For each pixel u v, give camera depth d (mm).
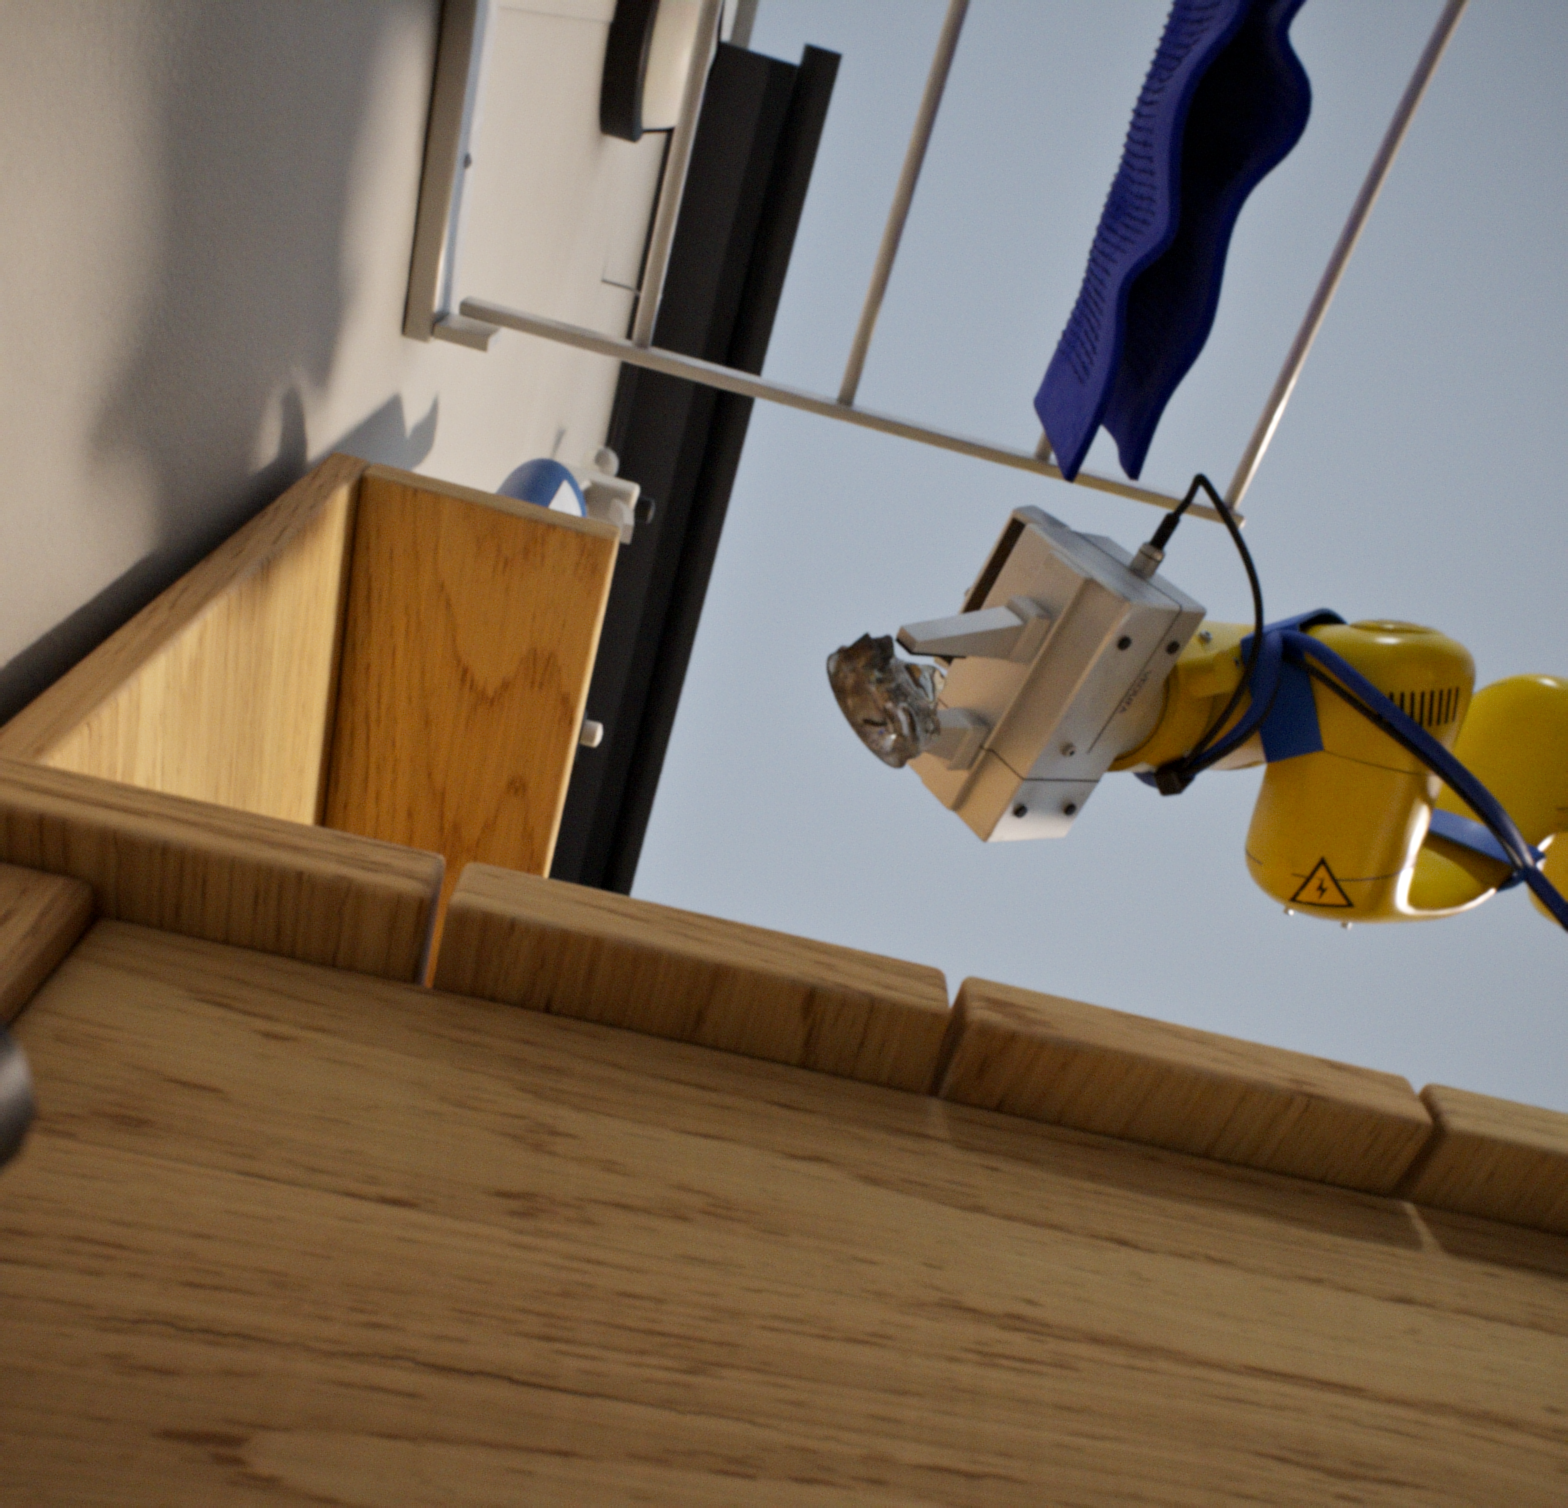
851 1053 320
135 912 303
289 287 500
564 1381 233
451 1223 256
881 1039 317
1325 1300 300
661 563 2236
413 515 566
